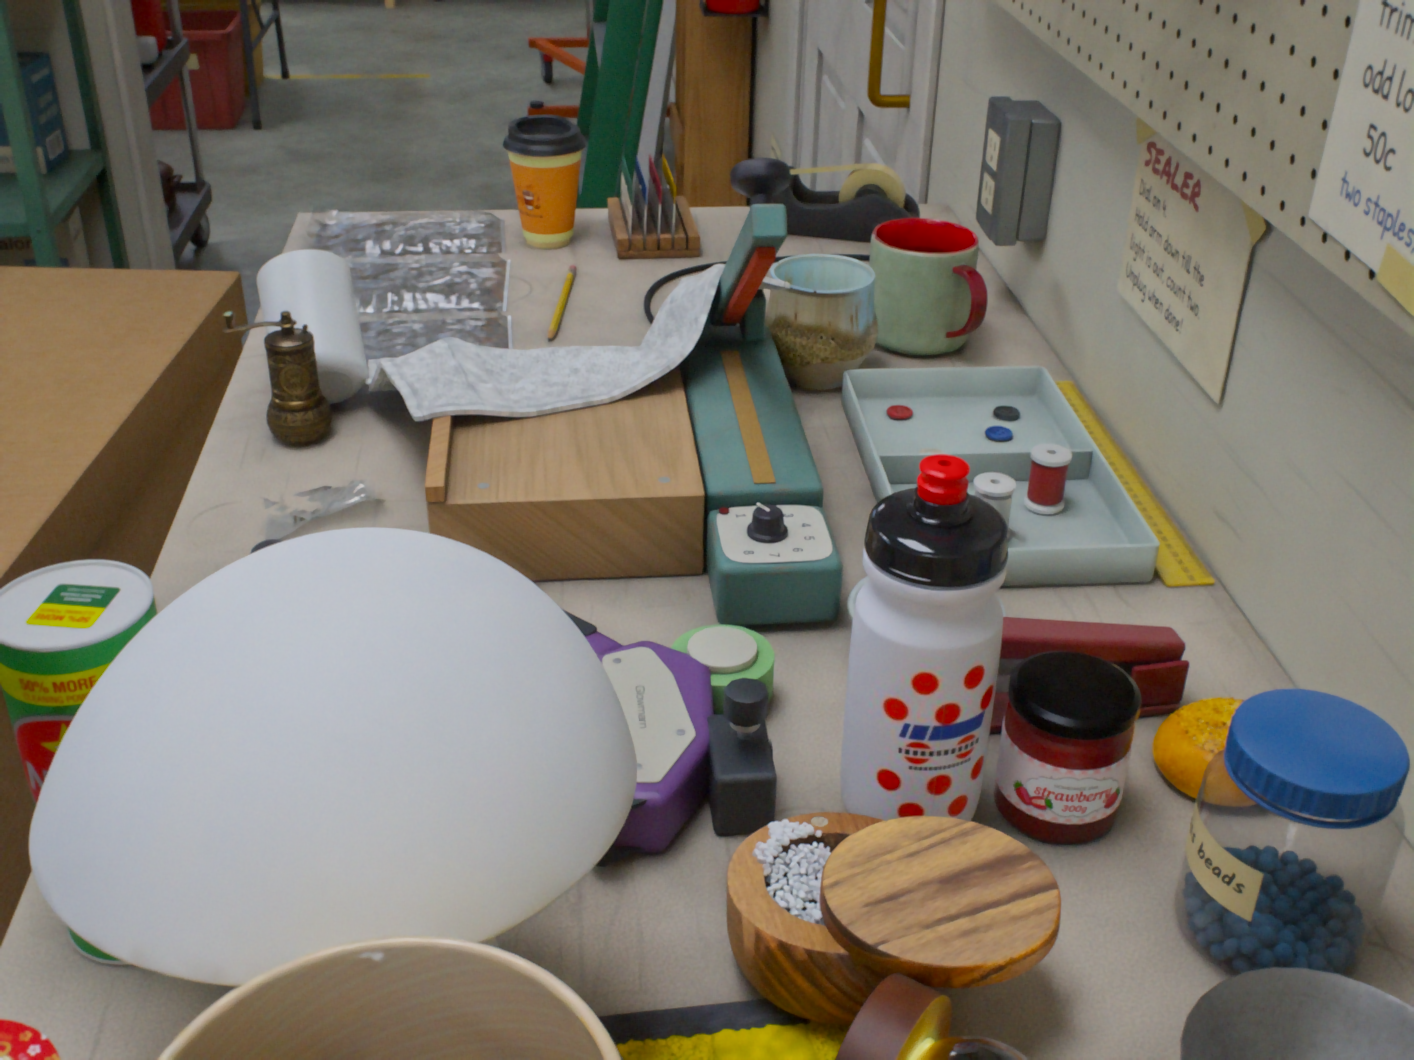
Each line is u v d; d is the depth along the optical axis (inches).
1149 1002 27.05
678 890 29.22
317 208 169.80
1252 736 26.33
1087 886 29.54
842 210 60.27
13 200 108.28
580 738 21.56
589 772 21.44
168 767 19.91
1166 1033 26.45
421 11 258.32
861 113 84.87
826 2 92.67
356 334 46.17
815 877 28.18
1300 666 35.29
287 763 19.64
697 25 122.00
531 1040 16.69
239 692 20.26
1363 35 28.58
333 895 19.14
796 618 36.61
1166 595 38.65
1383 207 28.10
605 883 29.34
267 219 166.32
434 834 19.65
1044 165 51.11
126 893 19.48
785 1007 25.89
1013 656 32.71
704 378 43.69
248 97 209.10
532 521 37.65
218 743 19.88
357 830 19.39
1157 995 27.19
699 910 28.77
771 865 26.97
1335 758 25.85
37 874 20.72
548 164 57.20
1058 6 45.70
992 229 52.48
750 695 29.82
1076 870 29.92
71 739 21.54
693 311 44.26
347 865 19.24
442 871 19.57
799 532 37.12
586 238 60.57
